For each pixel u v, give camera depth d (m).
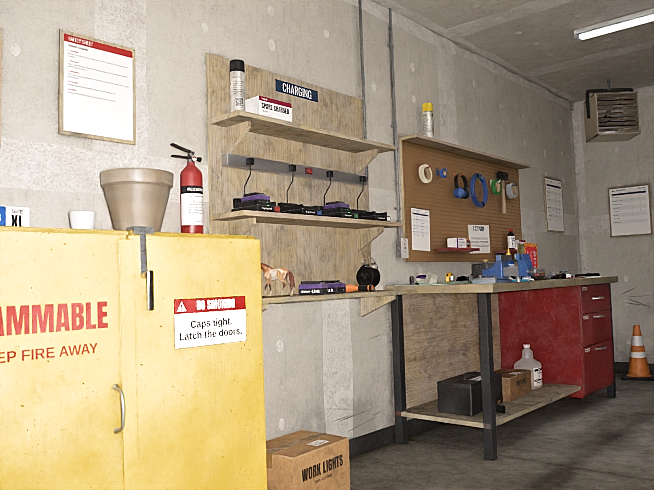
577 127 5.932
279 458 2.513
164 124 2.538
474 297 4.234
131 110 2.412
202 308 2.071
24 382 1.628
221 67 2.754
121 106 2.381
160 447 1.918
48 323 1.687
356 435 3.304
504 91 4.898
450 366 3.953
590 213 5.834
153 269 1.943
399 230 3.684
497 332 4.450
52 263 1.706
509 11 3.862
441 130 4.144
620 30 4.202
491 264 4.034
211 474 2.053
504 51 4.566
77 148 2.253
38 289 1.673
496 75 4.812
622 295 5.621
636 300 5.537
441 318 3.909
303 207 2.811
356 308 3.371
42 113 2.163
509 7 3.804
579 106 5.922
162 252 1.971
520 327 4.369
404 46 3.883
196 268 2.065
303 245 3.069
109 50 2.356
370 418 3.400
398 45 3.834
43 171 2.154
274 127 2.784
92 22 2.325
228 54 2.815
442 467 3.036
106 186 2.046
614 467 2.911
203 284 2.081
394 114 3.725
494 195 4.598
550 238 5.382
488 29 4.144
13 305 1.621
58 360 1.700
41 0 2.182
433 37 4.150
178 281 2.009
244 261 2.220
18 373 1.618
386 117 3.690
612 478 2.756
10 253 1.624
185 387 2.002
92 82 2.296
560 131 5.721
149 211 2.053
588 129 5.334
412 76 3.928
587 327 4.163
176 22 2.612
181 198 2.344
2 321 1.596
